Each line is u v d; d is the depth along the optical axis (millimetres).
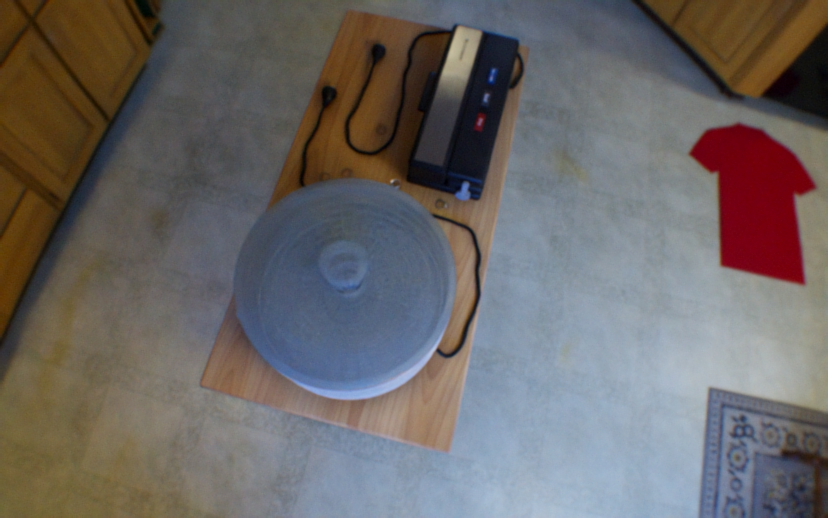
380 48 1040
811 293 1858
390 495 1554
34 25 1405
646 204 1972
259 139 2017
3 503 1474
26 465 1526
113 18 1736
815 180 2061
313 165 960
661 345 1762
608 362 1733
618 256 1884
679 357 1748
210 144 2001
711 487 1578
